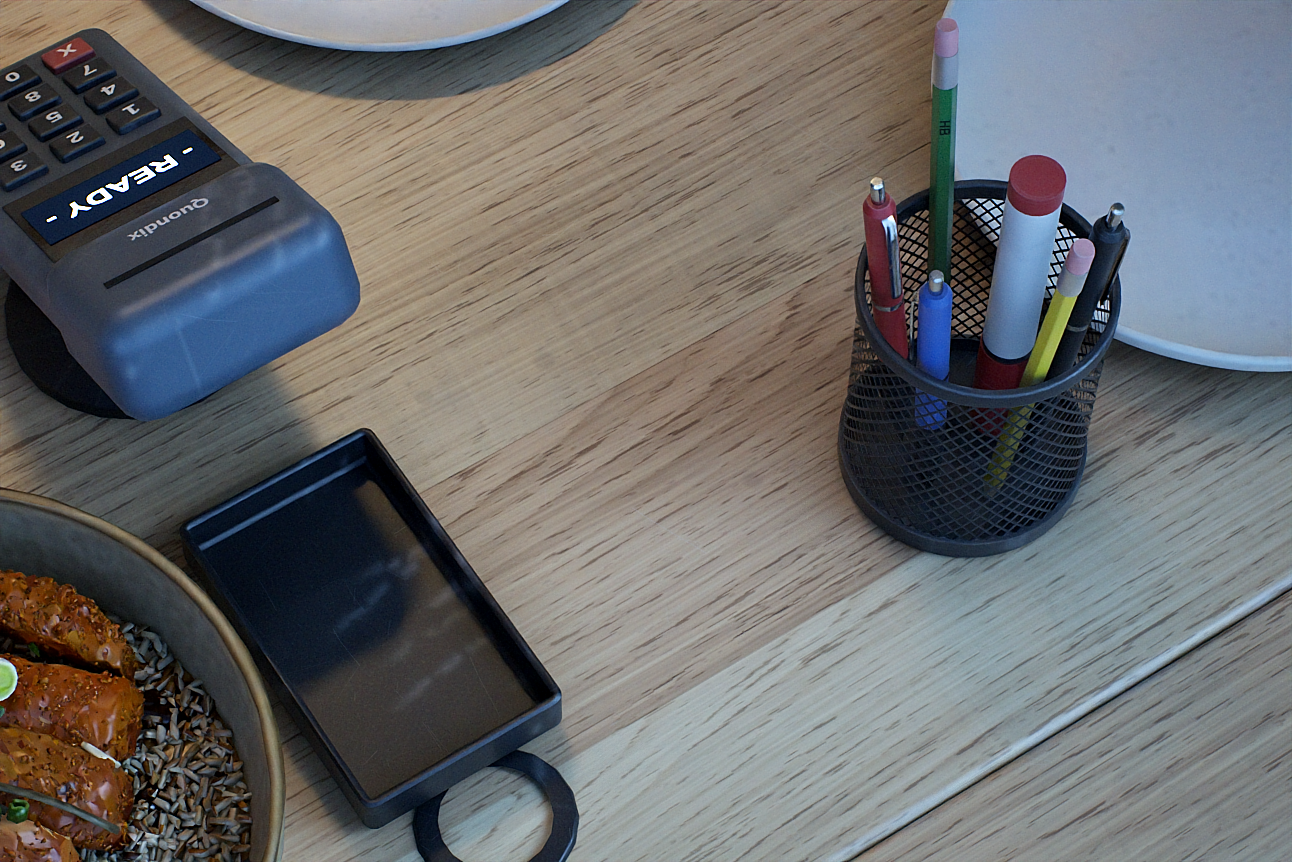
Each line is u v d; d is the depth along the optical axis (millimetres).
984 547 1080
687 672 1064
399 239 1153
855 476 1091
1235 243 1143
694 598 1078
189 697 1000
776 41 1200
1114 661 1066
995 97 1176
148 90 1113
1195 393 1121
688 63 1195
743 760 1047
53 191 1073
